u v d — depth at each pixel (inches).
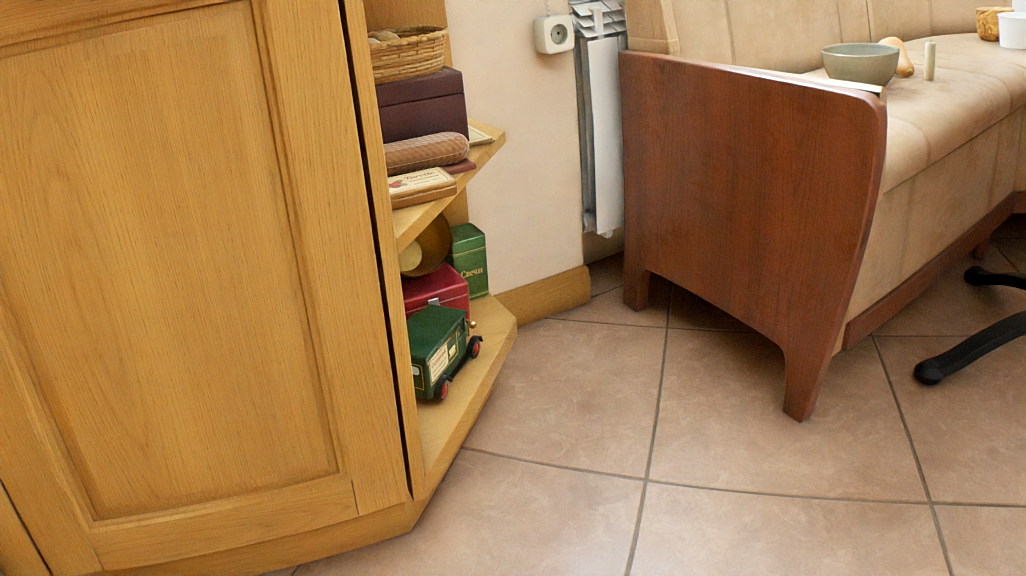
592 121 45.82
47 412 21.90
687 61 35.86
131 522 23.30
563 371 40.14
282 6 21.36
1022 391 22.24
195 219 21.84
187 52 20.92
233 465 23.77
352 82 22.94
